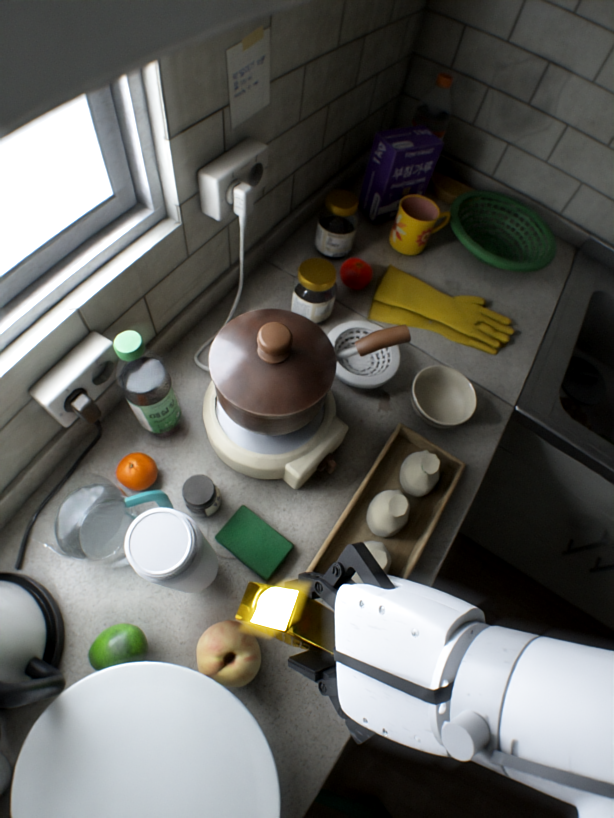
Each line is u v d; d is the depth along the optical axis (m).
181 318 0.725
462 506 0.688
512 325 0.877
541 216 1.026
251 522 0.620
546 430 0.782
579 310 0.931
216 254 0.722
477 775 1.187
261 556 0.601
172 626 0.561
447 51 0.859
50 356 0.513
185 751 0.425
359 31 0.667
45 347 0.497
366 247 0.924
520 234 0.973
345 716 0.302
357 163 0.987
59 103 0.066
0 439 0.508
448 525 0.671
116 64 0.069
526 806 1.152
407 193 0.917
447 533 0.665
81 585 0.568
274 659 0.559
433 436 0.738
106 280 0.533
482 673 0.201
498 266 0.859
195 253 0.667
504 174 1.009
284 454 0.609
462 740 0.180
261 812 0.406
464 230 0.966
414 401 0.708
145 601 0.571
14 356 0.471
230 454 0.608
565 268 0.986
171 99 0.442
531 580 1.486
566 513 0.998
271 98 0.591
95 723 0.425
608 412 1.058
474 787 1.170
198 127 0.506
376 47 0.749
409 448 0.716
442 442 0.735
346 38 0.649
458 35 0.821
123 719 0.431
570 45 0.722
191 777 0.414
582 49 0.716
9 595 0.477
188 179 0.550
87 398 0.533
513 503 1.103
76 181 0.472
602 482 0.842
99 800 0.390
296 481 0.619
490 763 0.186
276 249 0.886
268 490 0.663
